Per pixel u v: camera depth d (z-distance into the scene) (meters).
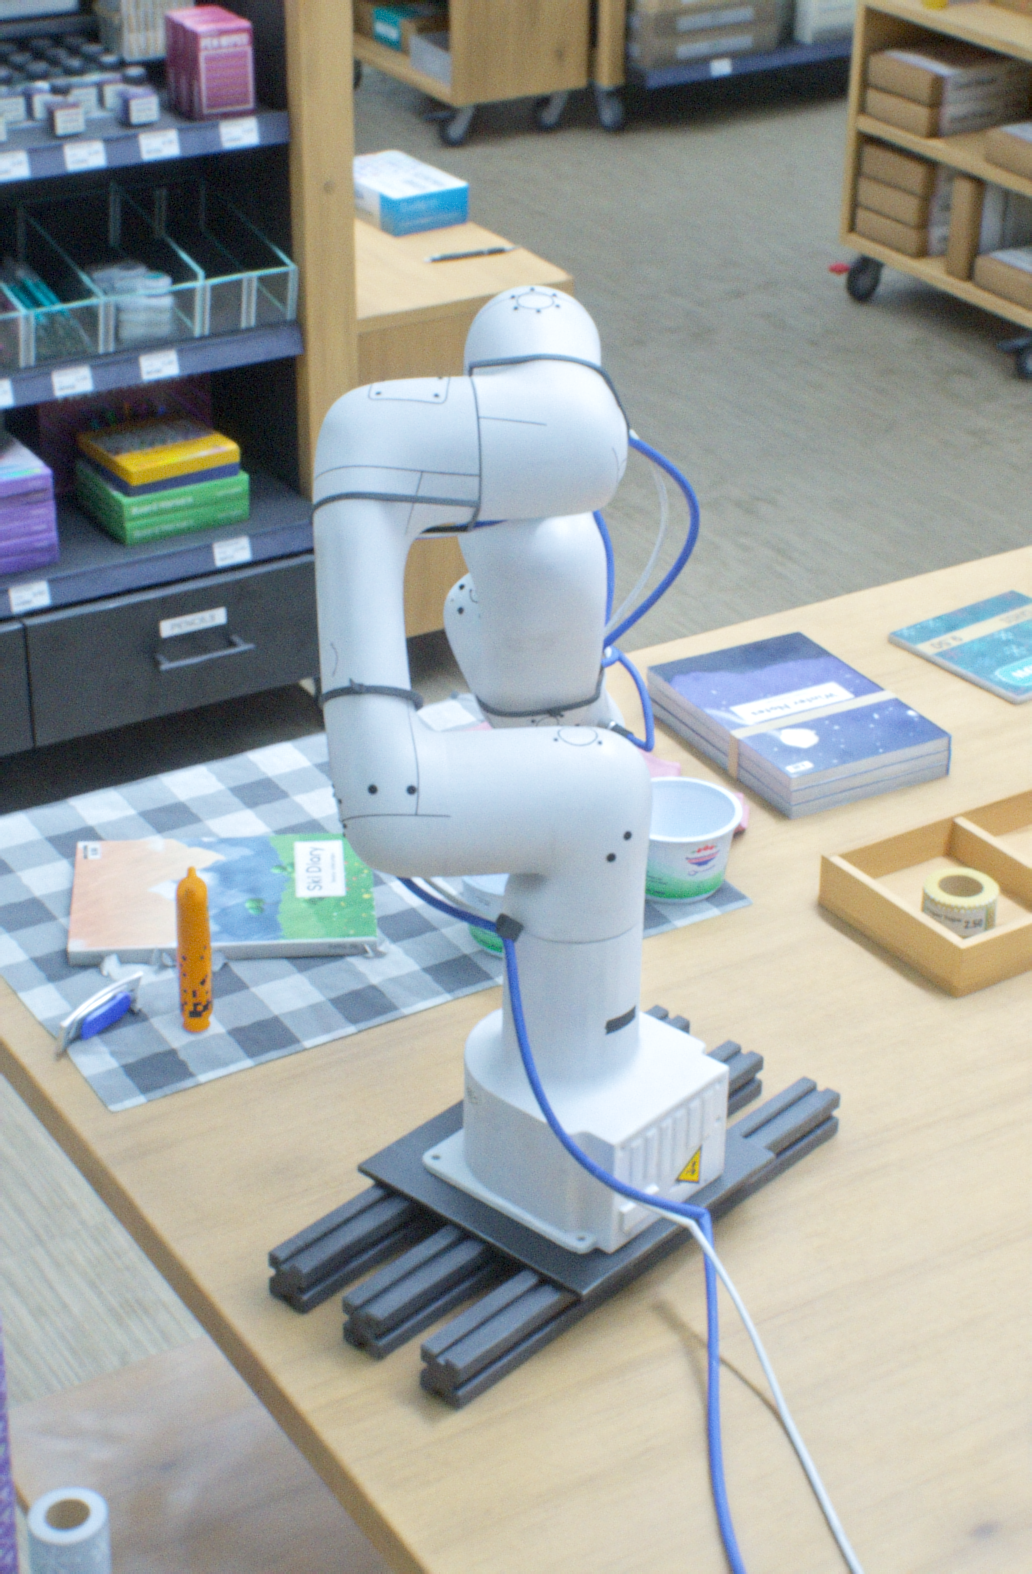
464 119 6.328
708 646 2.414
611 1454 1.538
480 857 1.559
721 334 5.318
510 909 1.607
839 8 6.565
